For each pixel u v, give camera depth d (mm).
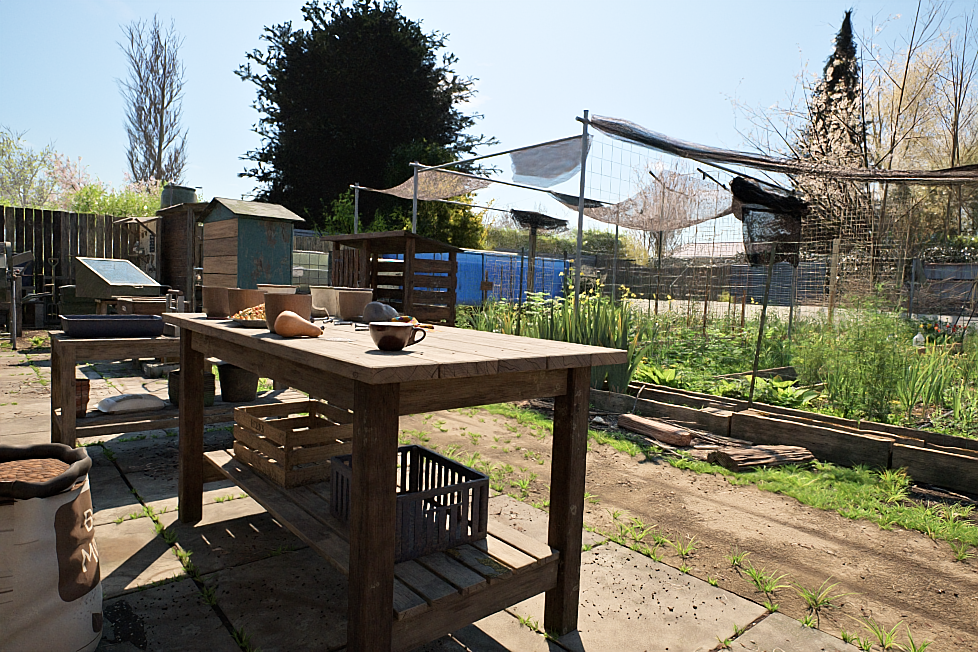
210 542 2082
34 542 1268
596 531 2318
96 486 2574
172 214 9878
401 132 22185
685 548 2202
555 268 14701
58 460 1515
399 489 2003
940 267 15344
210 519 2279
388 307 2127
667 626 1677
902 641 1655
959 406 3761
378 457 1187
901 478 3197
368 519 1182
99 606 1401
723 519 2505
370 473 1178
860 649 1603
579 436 1590
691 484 2950
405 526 1478
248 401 3297
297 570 1908
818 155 16815
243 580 1831
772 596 1873
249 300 1954
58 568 1310
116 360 6205
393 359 1183
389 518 1215
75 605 1340
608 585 1896
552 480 1621
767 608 1801
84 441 3236
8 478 1326
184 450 2215
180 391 2236
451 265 5950
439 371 1175
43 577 1284
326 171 22708
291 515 1744
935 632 1704
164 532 2148
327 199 20578
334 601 1733
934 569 2123
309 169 22167
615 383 4709
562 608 1600
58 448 1546
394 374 1104
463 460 3190
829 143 16708
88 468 1424
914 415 4468
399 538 1468
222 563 1934
